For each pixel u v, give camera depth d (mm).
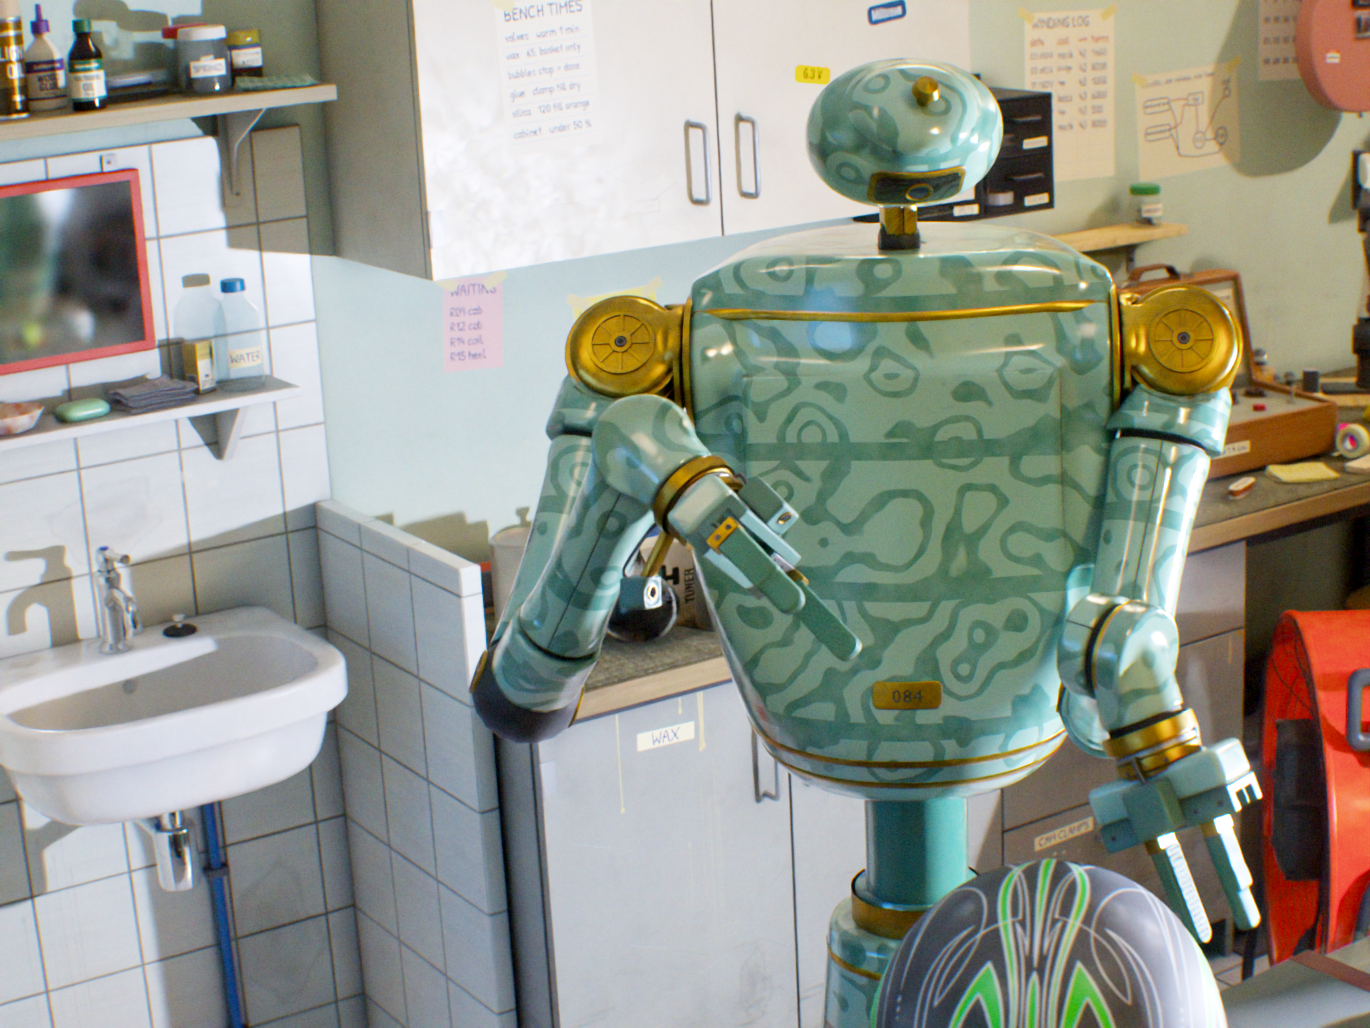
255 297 3395
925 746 2072
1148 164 4298
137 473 3347
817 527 2070
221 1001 3578
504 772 3224
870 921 2233
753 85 3425
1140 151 4282
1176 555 2009
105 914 3445
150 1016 3518
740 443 2087
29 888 3372
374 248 3341
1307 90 4494
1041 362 2038
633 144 3335
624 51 3298
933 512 2049
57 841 3383
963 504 2048
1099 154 4228
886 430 2041
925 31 3576
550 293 3670
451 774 3274
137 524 3362
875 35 3526
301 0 3353
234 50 3219
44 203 3183
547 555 2030
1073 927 1550
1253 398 4101
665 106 3351
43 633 3313
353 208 3376
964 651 2062
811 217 3526
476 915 3293
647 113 3338
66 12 3168
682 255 3788
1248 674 4577
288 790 3575
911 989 1567
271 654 3343
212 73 3118
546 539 2039
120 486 3336
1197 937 1701
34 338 3212
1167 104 4297
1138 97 4255
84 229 3222
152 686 3300
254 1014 3614
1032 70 4107
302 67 3374
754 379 2046
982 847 3605
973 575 2056
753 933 3390
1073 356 2039
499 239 3248
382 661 3400
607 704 3128
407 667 3331
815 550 2074
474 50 3172
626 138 3327
